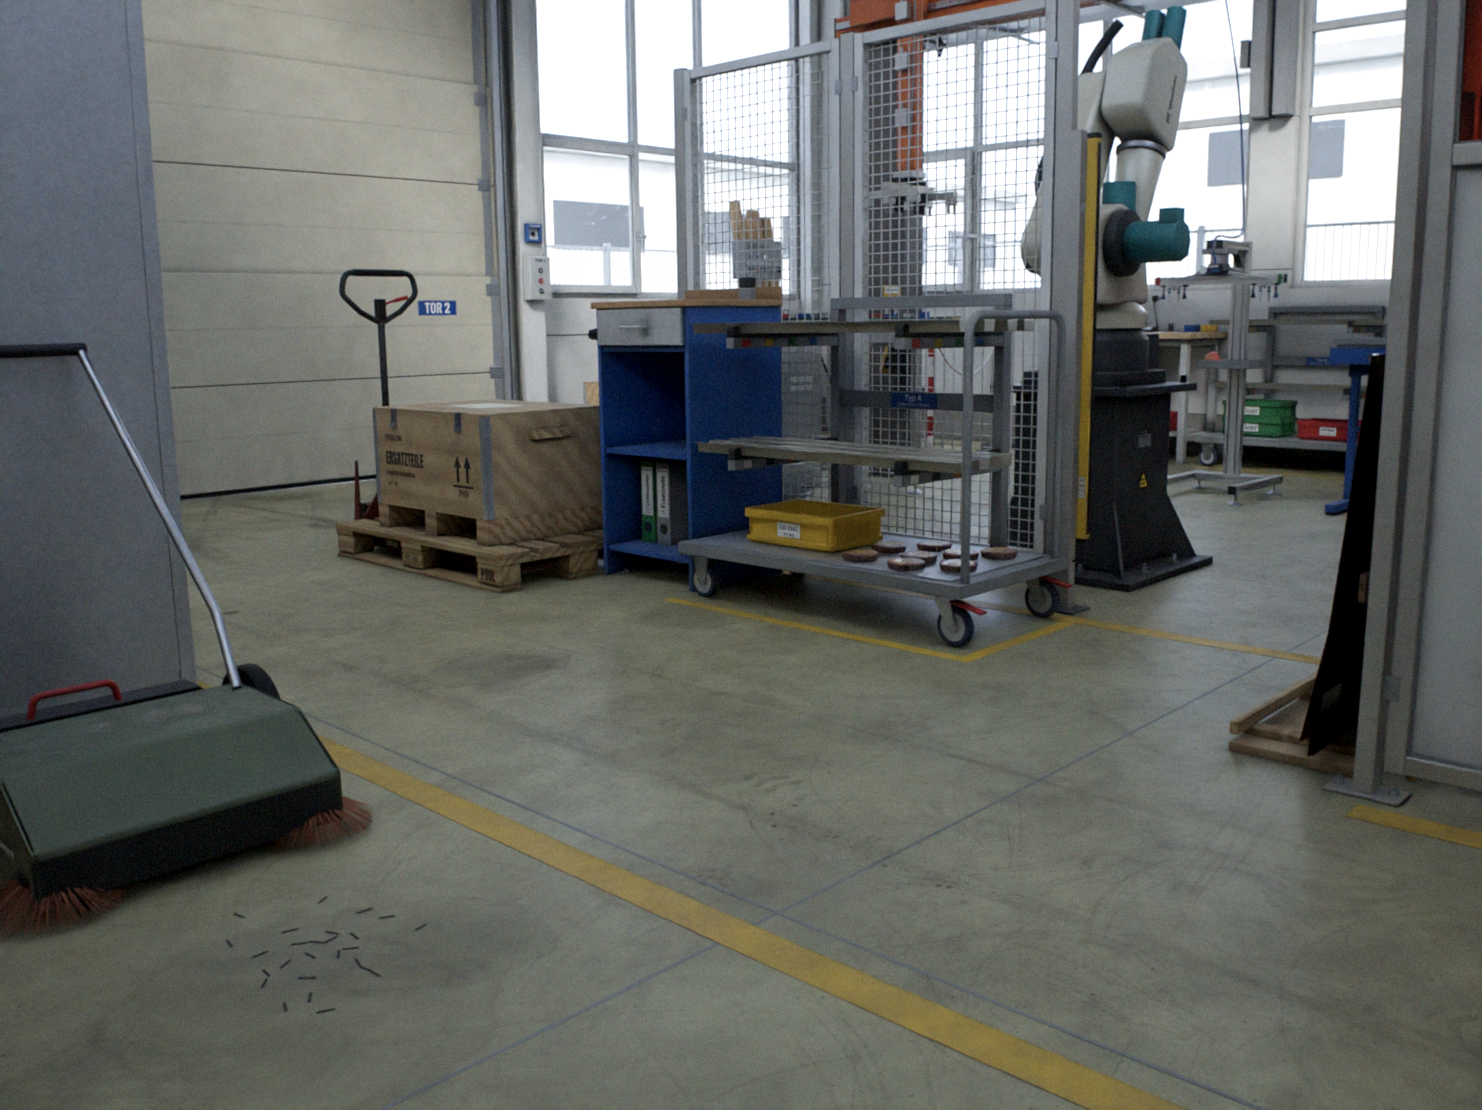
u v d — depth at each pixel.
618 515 4.924
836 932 2.005
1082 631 3.932
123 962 1.919
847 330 3.894
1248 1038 1.679
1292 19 7.994
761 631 3.990
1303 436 7.945
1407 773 2.470
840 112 4.584
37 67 2.826
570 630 4.034
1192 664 3.535
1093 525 4.705
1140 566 4.802
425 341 8.310
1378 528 2.438
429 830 2.434
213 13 7.147
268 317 7.510
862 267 4.606
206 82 7.121
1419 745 2.464
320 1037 1.714
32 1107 1.548
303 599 4.546
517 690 3.373
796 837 2.383
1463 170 2.270
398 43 8.018
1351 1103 1.528
